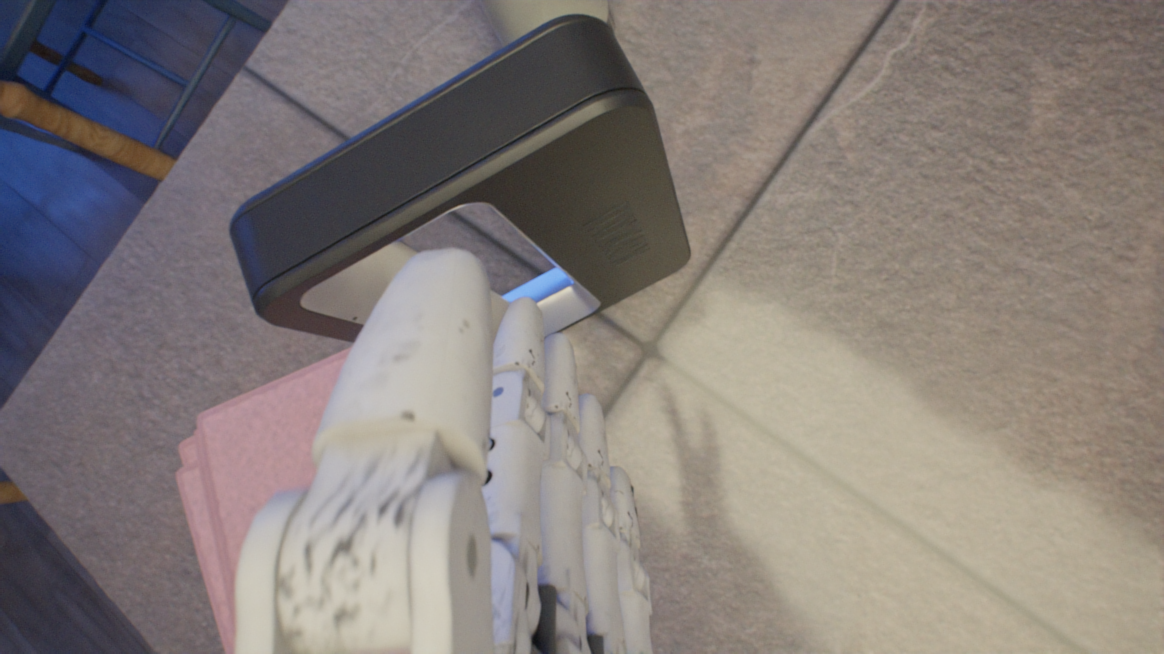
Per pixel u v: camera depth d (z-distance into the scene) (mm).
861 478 289
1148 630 255
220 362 380
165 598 363
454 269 64
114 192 1479
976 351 286
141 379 392
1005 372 282
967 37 310
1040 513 270
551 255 227
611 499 176
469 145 160
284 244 169
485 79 163
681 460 309
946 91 308
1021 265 288
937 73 311
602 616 130
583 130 159
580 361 329
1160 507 261
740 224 321
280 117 400
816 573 287
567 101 156
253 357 376
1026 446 276
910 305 296
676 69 343
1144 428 267
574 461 149
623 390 321
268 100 405
